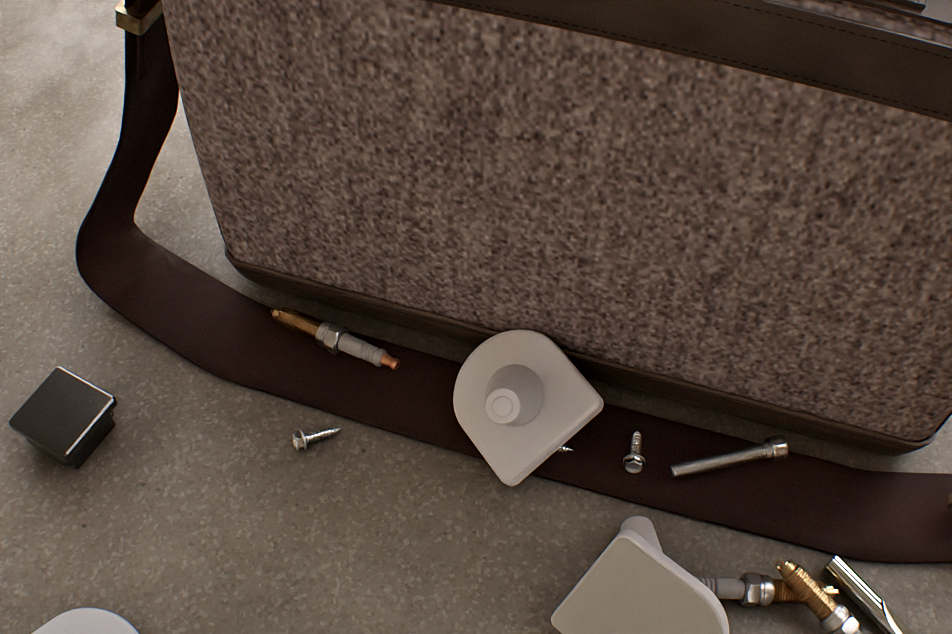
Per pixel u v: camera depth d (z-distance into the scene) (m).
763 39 0.332
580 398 0.467
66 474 0.477
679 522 0.468
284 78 0.417
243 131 0.448
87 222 0.523
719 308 0.437
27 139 0.628
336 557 0.455
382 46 0.388
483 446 0.479
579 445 0.490
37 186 0.601
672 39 0.345
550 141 0.397
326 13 0.385
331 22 0.387
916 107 0.331
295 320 0.523
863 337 0.421
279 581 0.446
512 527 0.466
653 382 0.495
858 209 0.371
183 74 0.433
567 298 0.467
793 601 0.435
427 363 0.520
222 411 0.503
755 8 0.325
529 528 0.465
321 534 0.462
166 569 0.448
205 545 0.456
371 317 0.541
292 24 0.394
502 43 0.370
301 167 0.454
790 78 0.340
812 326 0.426
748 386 0.476
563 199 0.417
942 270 0.378
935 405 0.440
